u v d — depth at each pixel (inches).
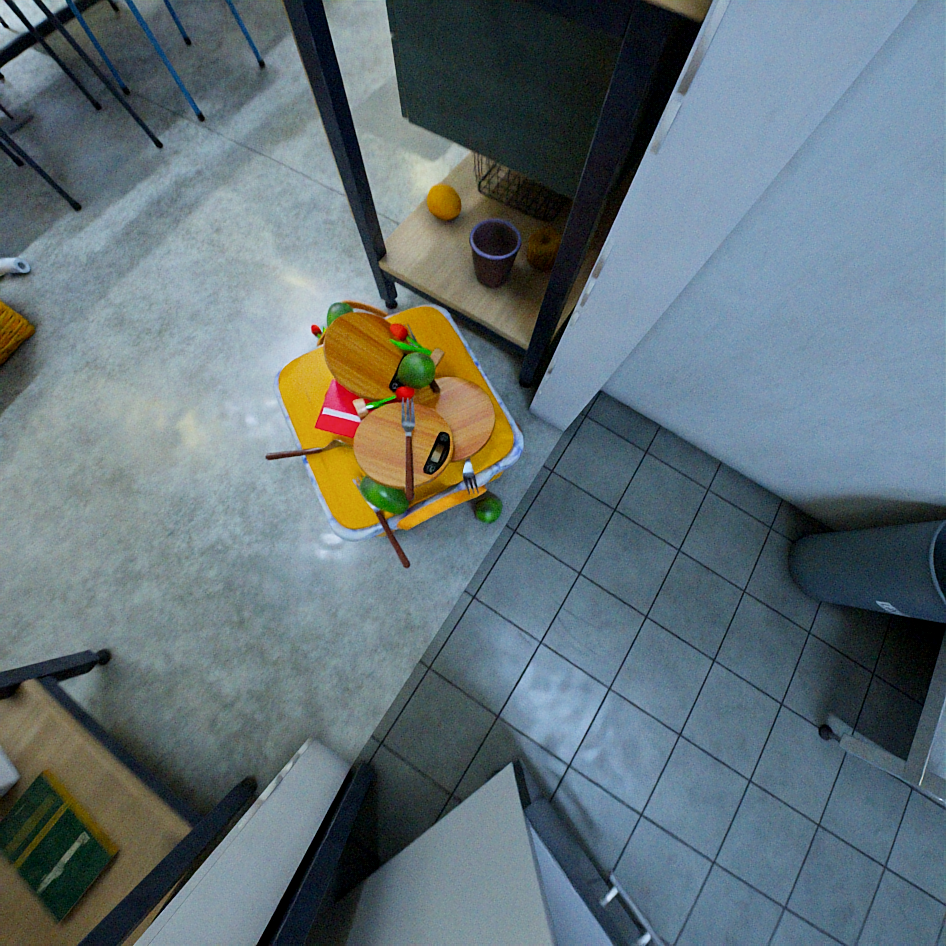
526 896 15.14
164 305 38.86
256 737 28.60
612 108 13.08
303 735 28.71
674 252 14.64
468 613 31.27
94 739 22.84
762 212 16.50
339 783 25.85
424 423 23.48
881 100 11.41
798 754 28.62
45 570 31.58
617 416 36.12
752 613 31.50
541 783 28.05
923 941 24.94
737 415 28.72
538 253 30.21
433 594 31.66
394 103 47.59
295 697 29.42
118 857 20.60
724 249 18.94
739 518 33.67
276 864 18.03
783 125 9.57
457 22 20.01
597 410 36.25
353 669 30.04
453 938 15.36
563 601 31.62
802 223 15.90
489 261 27.84
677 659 30.50
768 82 9.02
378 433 22.65
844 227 15.07
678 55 19.39
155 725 28.64
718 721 29.27
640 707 29.53
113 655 29.92
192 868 26.12
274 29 52.14
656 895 26.08
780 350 21.89
